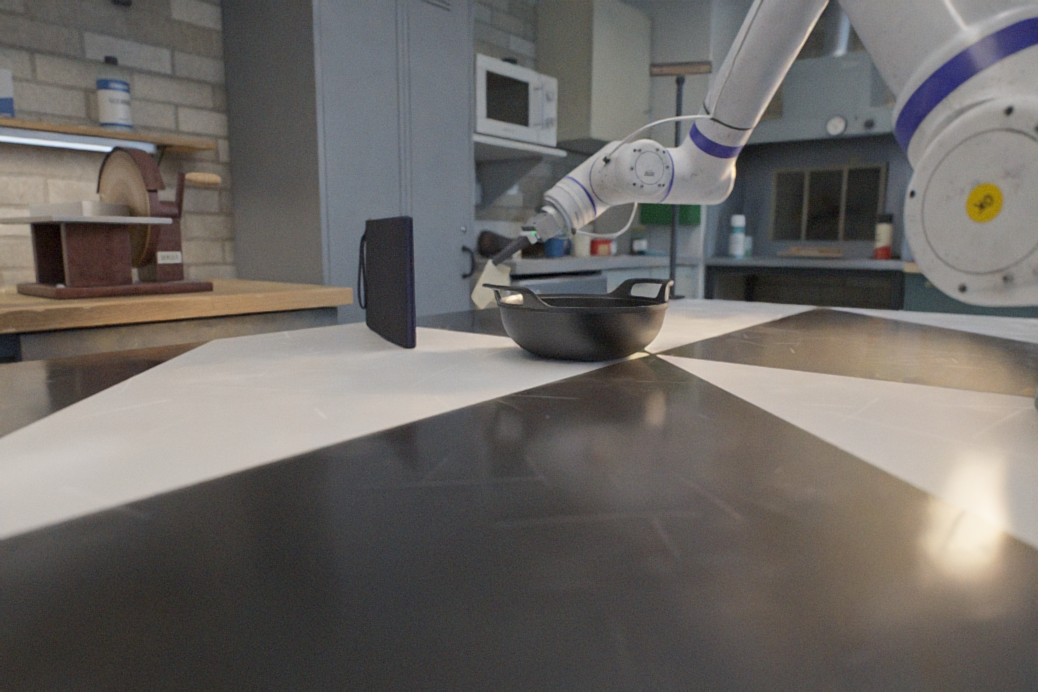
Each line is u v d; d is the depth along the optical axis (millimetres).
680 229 3323
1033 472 493
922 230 567
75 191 1734
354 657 270
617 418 638
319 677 258
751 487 460
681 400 712
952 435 588
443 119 2094
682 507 425
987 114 511
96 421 617
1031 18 526
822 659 271
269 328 1516
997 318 1511
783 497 442
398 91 1947
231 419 627
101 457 516
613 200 1256
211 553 359
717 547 369
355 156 1853
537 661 268
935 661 270
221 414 644
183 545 368
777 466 504
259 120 1914
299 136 1805
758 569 345
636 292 2887
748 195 3551
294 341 1110
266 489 451
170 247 1505
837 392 754
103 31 1747
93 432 582
